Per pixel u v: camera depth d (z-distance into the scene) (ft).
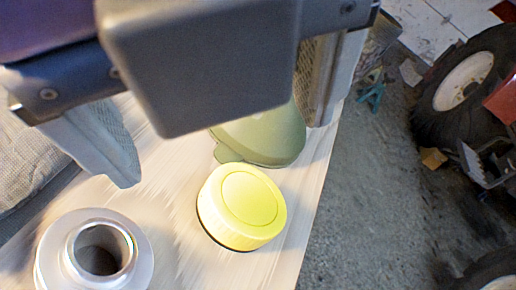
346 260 4.484
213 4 0.165
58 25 0.217
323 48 0.396
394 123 8.357
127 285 0.602
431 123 7.529
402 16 14.128
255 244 0.823
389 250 5.083
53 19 0.212
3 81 0.242
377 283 4.495
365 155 6.555
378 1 0.347
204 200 0.830
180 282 0.727
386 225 5.456
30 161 0.669
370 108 8.148
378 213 5.554
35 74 0.247
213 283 0.766
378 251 4.937
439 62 11.242
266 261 0.880
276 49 0.205
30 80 0.250
